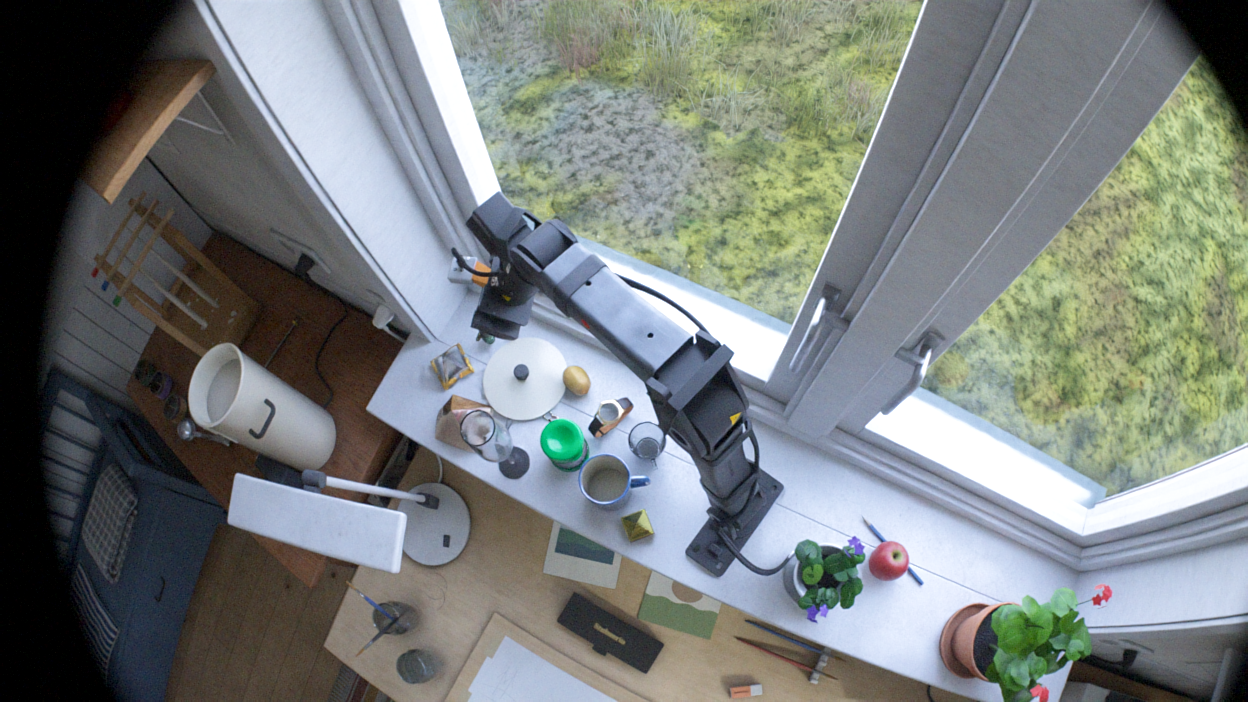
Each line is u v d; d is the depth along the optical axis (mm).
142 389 1082
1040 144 290
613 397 1017
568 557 1106
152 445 1492
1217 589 487
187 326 1131
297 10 400
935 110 348
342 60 510
